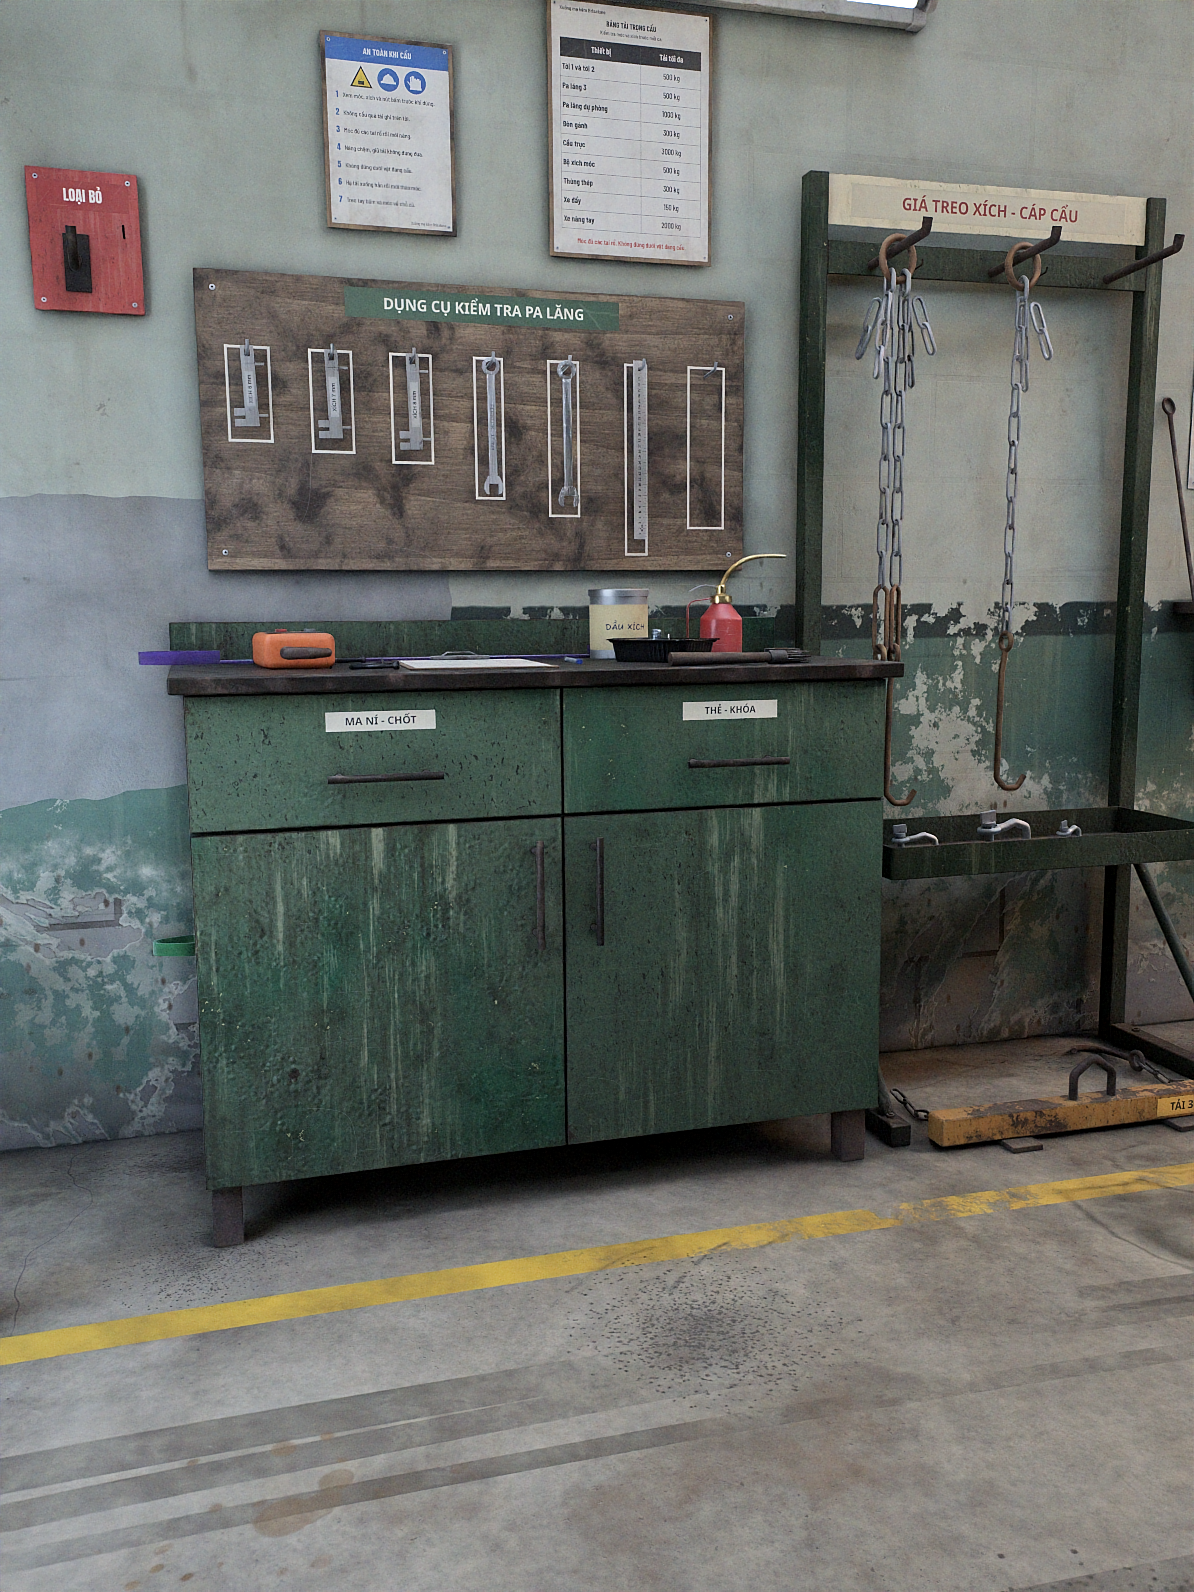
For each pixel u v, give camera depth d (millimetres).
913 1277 1958
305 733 1972
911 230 2697
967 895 2930
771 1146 2428
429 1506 1474
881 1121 2449
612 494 2564
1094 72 2765
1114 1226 2117
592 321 2512
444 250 2448
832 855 2240
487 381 2439
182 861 2454
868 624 2781
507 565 2525
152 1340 1810
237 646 2407
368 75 2361
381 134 2379
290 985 2012
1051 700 2927
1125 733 2907
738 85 2562
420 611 2518
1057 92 2748
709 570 2645
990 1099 2652
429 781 2032
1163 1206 2186
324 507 2418
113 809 2409
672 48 2503
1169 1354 1762
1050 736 2937
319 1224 2138
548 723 2073
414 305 2418
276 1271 1990
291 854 1988
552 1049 2143
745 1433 1596
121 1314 1877
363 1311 1875
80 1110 2460
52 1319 1868
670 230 2545
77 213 2257
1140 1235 2087
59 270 2260
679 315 2557
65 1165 2377
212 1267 2005
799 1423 1615
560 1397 1670
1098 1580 1363
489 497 2499
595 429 2539
